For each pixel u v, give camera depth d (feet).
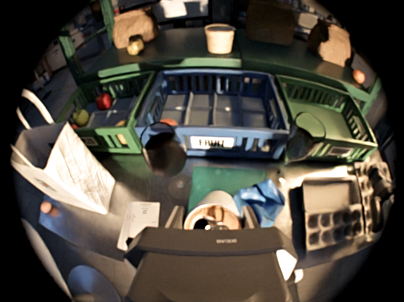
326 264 3.033
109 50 2.401
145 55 2.017
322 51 1.940
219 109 2.009
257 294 0.199
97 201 1.308
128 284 3.077
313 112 2.040
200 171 1.676
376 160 1.640
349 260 2.891
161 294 0.204
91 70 2.019
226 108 1.995
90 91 2.127
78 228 1.366
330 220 1.271
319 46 1.901
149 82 1.829
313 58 2.037
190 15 3.652
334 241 1.146
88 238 1.322
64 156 0.909
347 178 1.450
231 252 0.300
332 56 1.951
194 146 1.612
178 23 5.802
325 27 1.640
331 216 1.283
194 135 1.485
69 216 1.427
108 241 1.326
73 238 1.300
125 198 1.558
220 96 2.170
